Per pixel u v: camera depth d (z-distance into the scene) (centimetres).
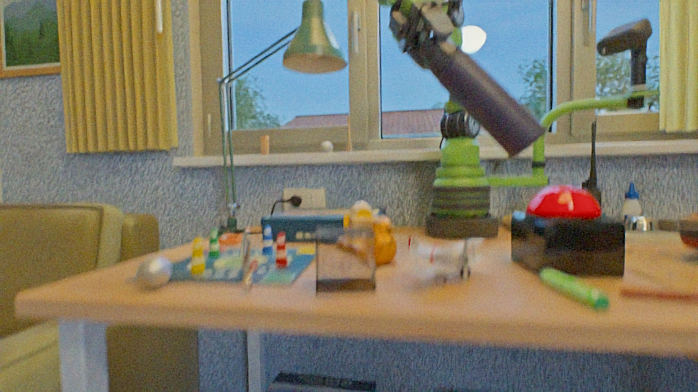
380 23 117.6
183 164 114.1
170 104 113.9
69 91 119.9
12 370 61.4
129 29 115.8
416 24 63.3
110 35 117.2
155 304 43.3
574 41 103.6
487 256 64.7
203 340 122.3
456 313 37.7
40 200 130.9
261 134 121.1
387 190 109.2
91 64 119.1
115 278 54.3
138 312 43.7
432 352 109.3
